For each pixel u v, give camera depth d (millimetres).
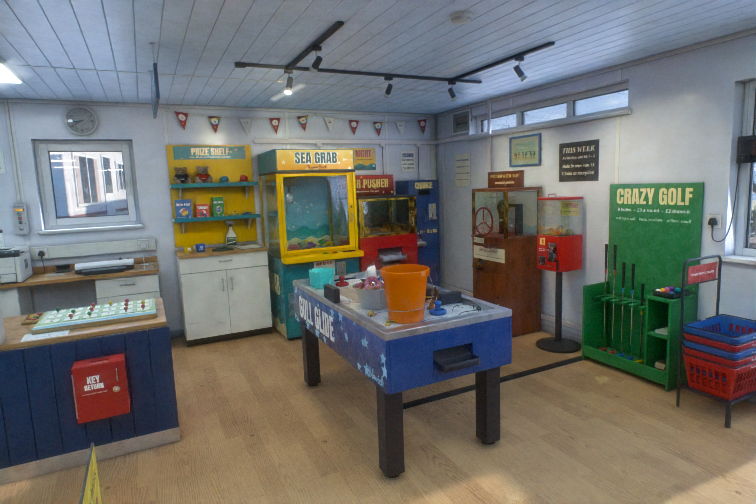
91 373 2492
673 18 2637
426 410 3128
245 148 5001
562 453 2583
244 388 3579
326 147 5408
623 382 3440
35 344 2500
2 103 4083
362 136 5590
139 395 2731
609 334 3974
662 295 3281
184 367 4052
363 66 3450
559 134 4274
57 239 4358
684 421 2869
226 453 2705
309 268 4650
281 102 4779
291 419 3074
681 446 2608
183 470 2556
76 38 2602
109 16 2298
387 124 5718
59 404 2559
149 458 2683
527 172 4670
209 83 3813
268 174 4682
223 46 2845
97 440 2658
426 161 6011
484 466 2492
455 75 3853
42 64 3088
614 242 3854
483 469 2466
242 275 4681
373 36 2760
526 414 3025
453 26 2635
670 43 3142
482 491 2292
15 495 2394
